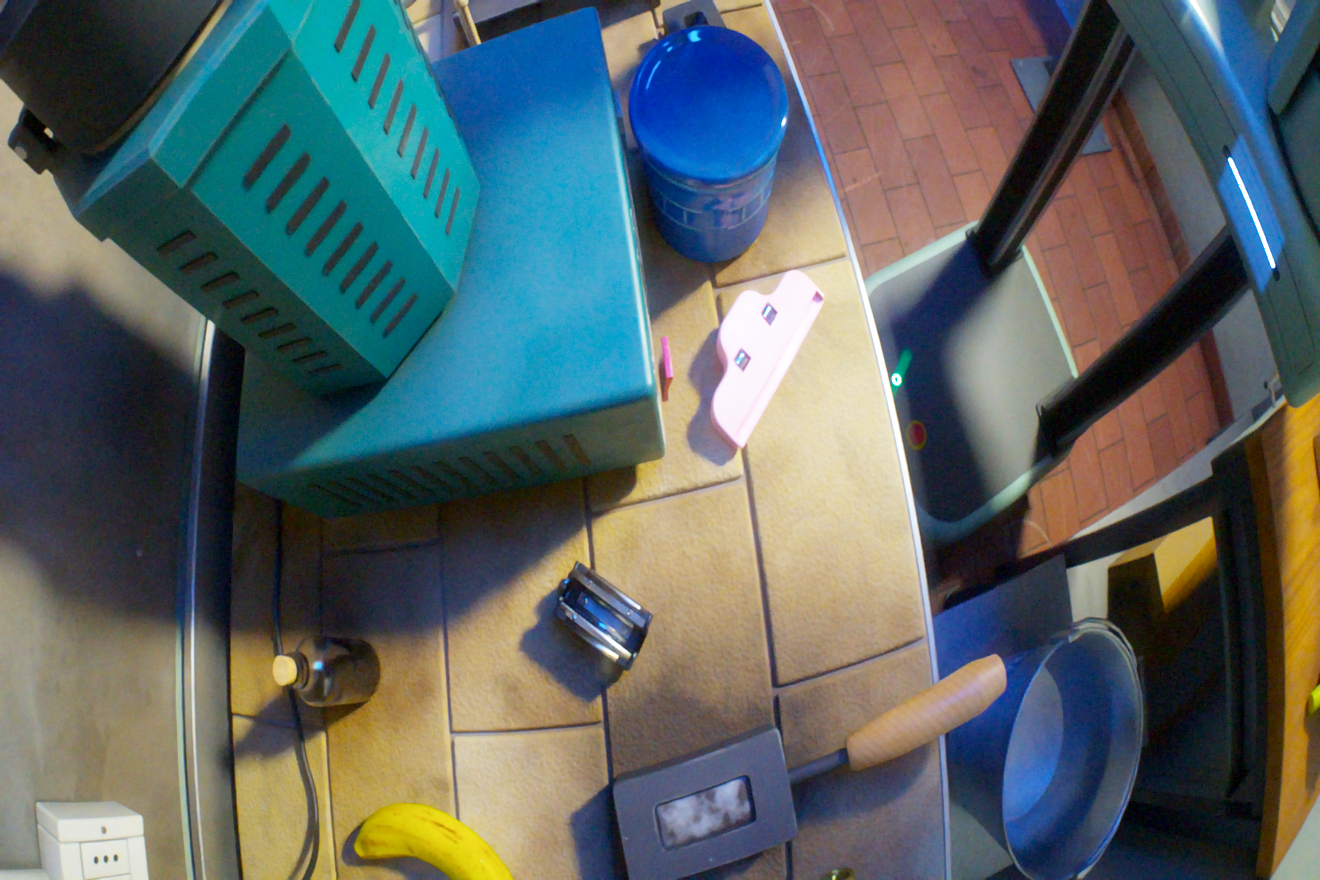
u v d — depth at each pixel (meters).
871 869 0.261
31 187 0.298
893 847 0.261
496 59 0.369
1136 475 0.931
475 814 0.338
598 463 0.355
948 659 0.654
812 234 0.409
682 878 0.294
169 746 0.355
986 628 0.647
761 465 0.367
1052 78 0.640
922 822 0.260
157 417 0.426
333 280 0.238
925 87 1.447
